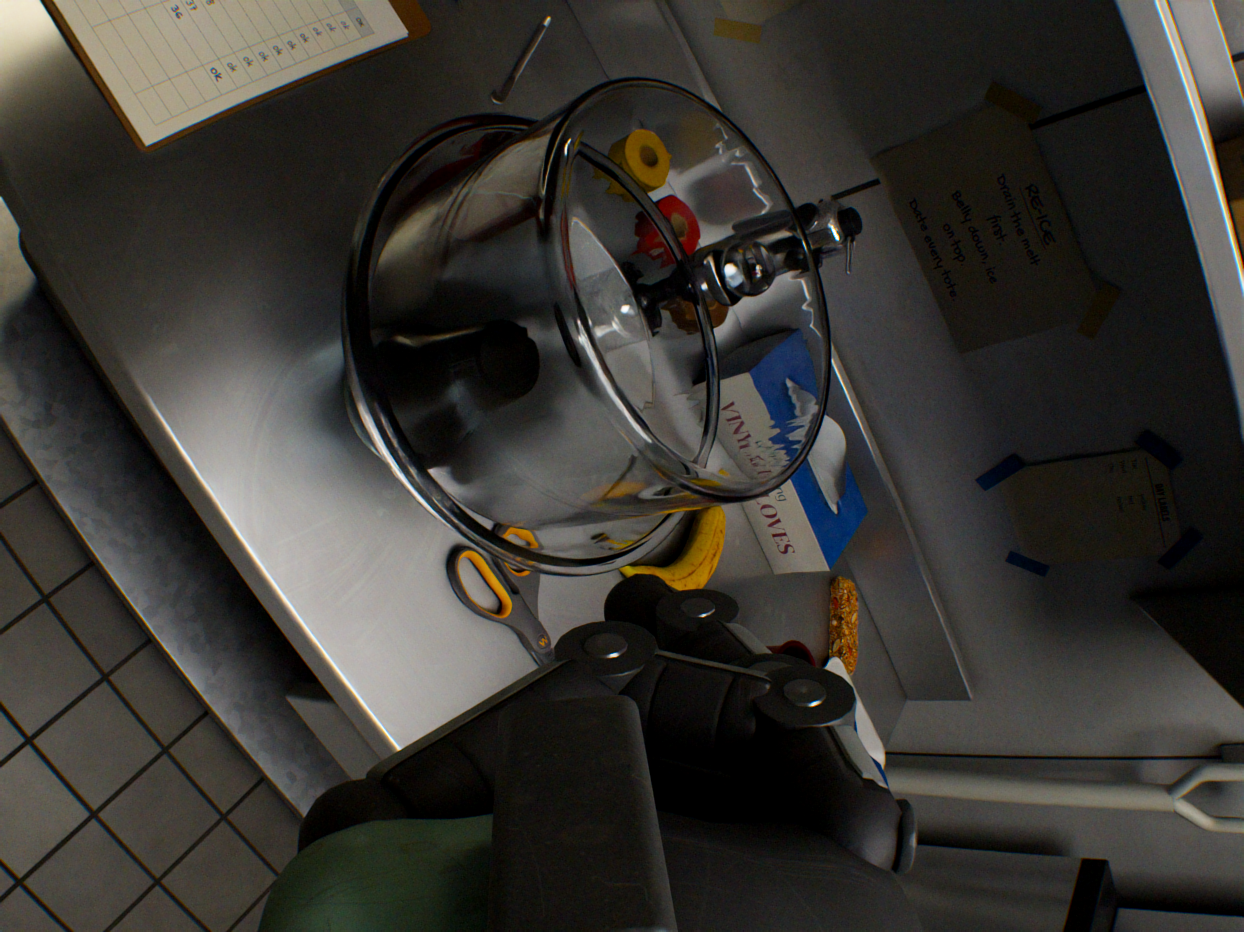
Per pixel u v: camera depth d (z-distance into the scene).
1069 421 0.842
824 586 1.041
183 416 0.517
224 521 0.530
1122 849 1.125
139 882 1.154
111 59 0.496
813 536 0.901
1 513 1.108
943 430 0.935
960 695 1.105
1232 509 0.782
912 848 0.101
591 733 0.079
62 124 0.474
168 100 0.525
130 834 1.162
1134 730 1.001
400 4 0.688
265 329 0.568
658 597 0.200
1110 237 0.719
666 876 0.063
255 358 0.560
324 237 0.612
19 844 1.039
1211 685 0.901
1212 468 0.774
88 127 0.487
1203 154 0.425
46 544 1.151
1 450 1.119
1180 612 0.834
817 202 0.637
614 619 0.205
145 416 0.510
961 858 1.216
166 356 0.514
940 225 0.804
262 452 0.555
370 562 0.602
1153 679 0.945
